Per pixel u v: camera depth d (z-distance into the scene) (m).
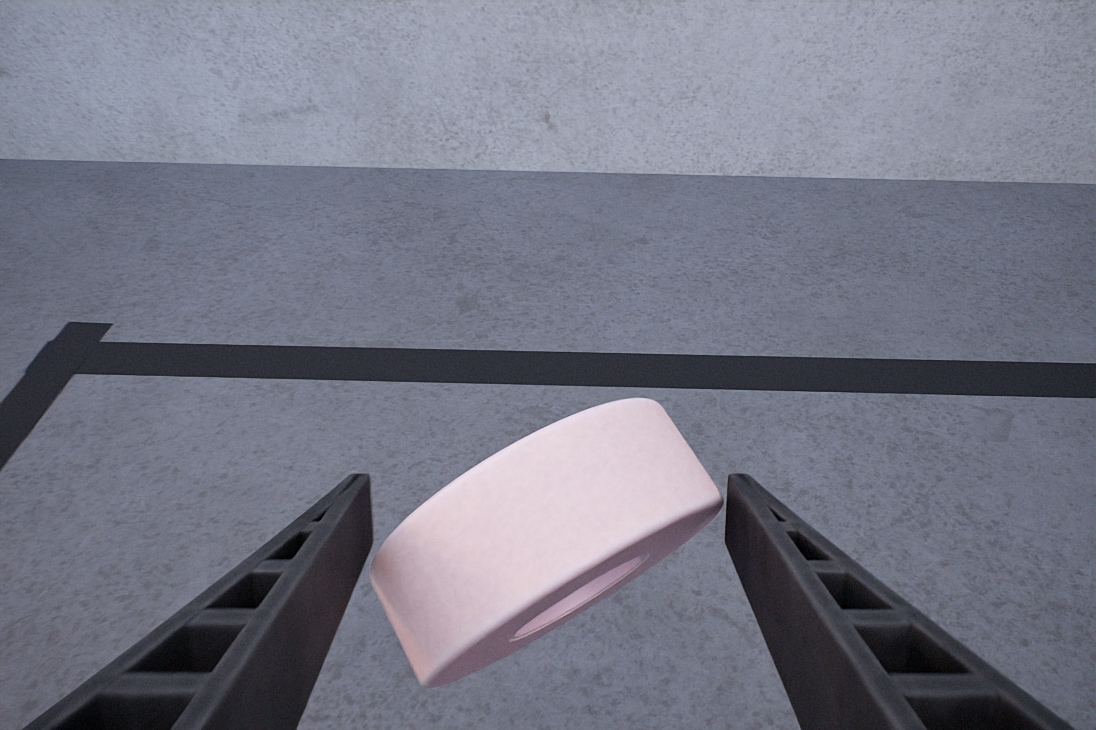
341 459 0.364
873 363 0.406
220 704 0.086
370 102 0.665
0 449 0.372
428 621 0.139
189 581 0.318
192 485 0.354
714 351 0.415
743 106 0.630
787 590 0.118
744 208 0.520
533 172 0.560
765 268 0.470
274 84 0.664
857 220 0.507
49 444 0.374
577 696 0.280
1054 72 0.586
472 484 0.137
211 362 0.415
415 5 0.609
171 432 0.379
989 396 0.387
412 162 0.697
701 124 0.644
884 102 0.615
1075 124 0.609
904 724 0.081
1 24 0.658
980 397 0.387
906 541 0.326
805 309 0.440
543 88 0.639
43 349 0.425
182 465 0.363
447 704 0.279
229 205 0.534
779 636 0.122
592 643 0.295
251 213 0.525
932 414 0.379
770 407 0.384
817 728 0.104
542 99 0.646
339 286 0.463
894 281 0.458
